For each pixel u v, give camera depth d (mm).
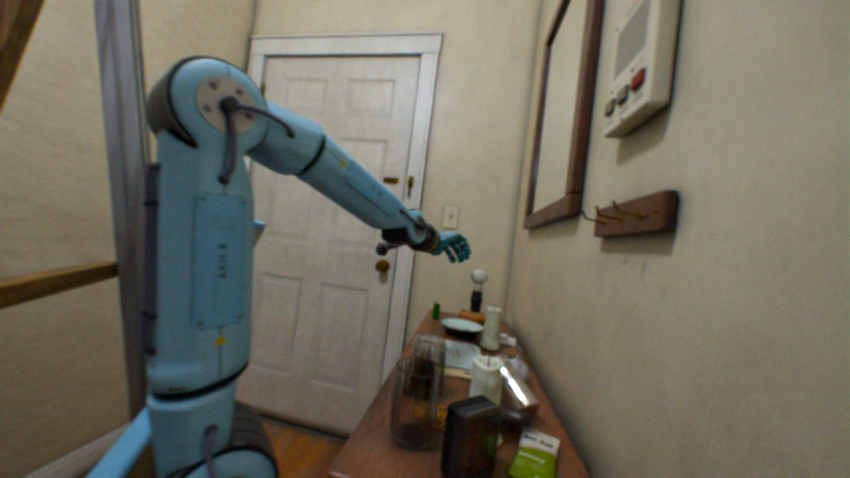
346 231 1644
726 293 250
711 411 251
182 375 308
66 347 1124
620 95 416
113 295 1256
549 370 688
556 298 700
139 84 544
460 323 1049
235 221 335
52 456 1121
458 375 650
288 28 1769
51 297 1067
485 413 367
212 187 317
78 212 1113
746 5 265
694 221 296
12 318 980
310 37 1715
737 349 234
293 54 1736
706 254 276
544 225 897
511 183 1476
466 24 1555
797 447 186
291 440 1544
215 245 320
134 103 535
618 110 428
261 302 1734
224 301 329
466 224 1513
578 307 562
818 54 202
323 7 1728
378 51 1625
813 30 207
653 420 320
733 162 259
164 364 310
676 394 292
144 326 325
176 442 310
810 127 201
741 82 261
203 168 312
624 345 393
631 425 358
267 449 358
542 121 1043
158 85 309
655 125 382
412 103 1597
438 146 1558
